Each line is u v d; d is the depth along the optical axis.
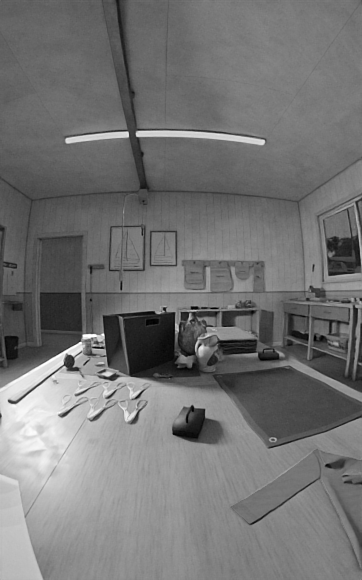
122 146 2.412
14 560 0.090
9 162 2.263
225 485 0.348
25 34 0.638
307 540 0.166
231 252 3.858
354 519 0.168
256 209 3.923
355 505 0.200
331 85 1.189
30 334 3.548
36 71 1.038
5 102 1.248
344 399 0.634
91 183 3.326
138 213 3.765
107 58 1.104
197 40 0.989
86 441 0.489
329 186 2.980
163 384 0.943
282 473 0.357
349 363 2.038
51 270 5.015
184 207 3.826
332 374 2.210
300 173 2.916
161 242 3.761
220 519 0.255
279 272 3.912
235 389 0.866
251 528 0.224
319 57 0.933
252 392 0.823
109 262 3.681
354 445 0.381
